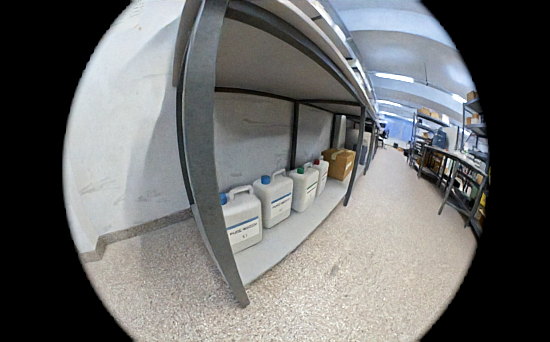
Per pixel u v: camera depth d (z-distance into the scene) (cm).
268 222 64.3
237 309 35.0
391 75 205.1
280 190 63.0
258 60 37.6
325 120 189.3
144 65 32.6
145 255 41.7
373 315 24.2
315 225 70.3
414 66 152.1
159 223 64.6
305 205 80.2
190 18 10.3
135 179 49.0
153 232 60.0
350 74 38.2
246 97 92.4
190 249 59.4
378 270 46.8
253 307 37.1
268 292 44.9
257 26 15.4
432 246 40.4
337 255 63.5
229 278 24.9
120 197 40.4
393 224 78.9
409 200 109.0
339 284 46.0
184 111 12.1
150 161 55.6
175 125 62.7
